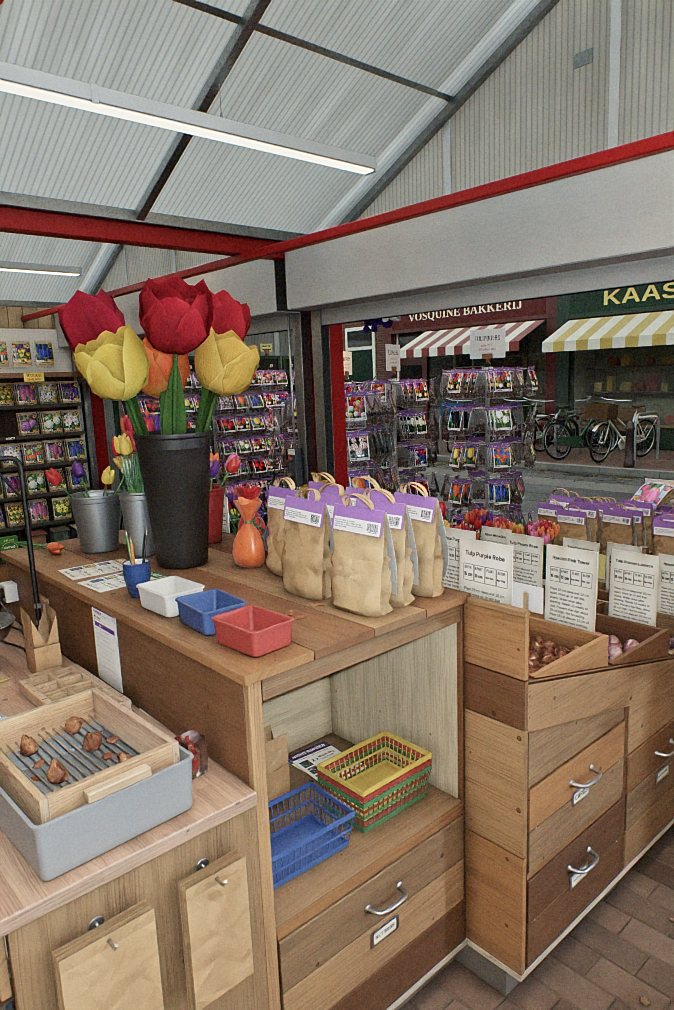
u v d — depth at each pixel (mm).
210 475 2360
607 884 2153
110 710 1504
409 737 2025
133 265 5455
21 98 2297
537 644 2075
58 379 6043
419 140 3171
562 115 2700
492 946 1914
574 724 1906
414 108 2997
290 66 2552
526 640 1688
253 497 2349
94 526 2373
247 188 3124
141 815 1264
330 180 3274
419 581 1786
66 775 1291
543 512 4321
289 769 2089
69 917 1159
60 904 1138
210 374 2019
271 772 1904
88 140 2559
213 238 3296
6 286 5561
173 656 1586
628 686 2103
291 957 1517
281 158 3012
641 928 2146
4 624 2166
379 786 1775
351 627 1588
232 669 1379
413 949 1813
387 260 3055
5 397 5684
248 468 7375
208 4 2202
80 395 6158
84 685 1877
